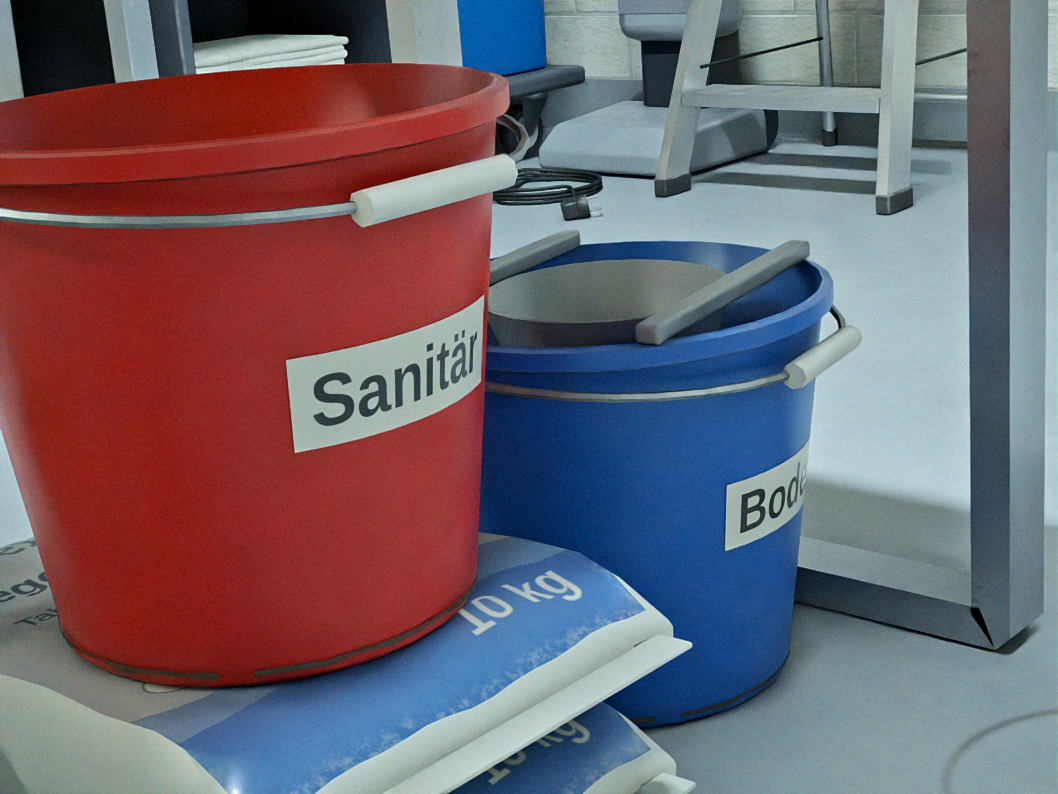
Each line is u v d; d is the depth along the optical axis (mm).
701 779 1061
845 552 1298
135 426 786
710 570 1089
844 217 2549
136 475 797
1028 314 1135
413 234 793
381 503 827
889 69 2529
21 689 867
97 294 762
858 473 1541
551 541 1077
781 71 3196
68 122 962
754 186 2826
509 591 928
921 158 2944
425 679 855
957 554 1356
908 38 2552
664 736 1116
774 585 1134
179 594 819
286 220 737
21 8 2811
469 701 856
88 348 775
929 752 1071
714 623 1105
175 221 727
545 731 852
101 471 802
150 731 800
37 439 817
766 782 1052
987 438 1150
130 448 791
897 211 2549
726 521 1080
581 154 3028
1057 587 1285
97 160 729
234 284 758
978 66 1083
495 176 795
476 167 789
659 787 967
